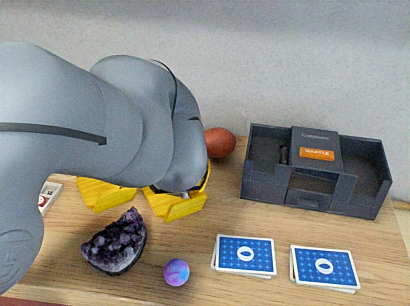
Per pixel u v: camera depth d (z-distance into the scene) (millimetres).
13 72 219
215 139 720
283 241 610
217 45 719
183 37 719
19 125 214
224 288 543
